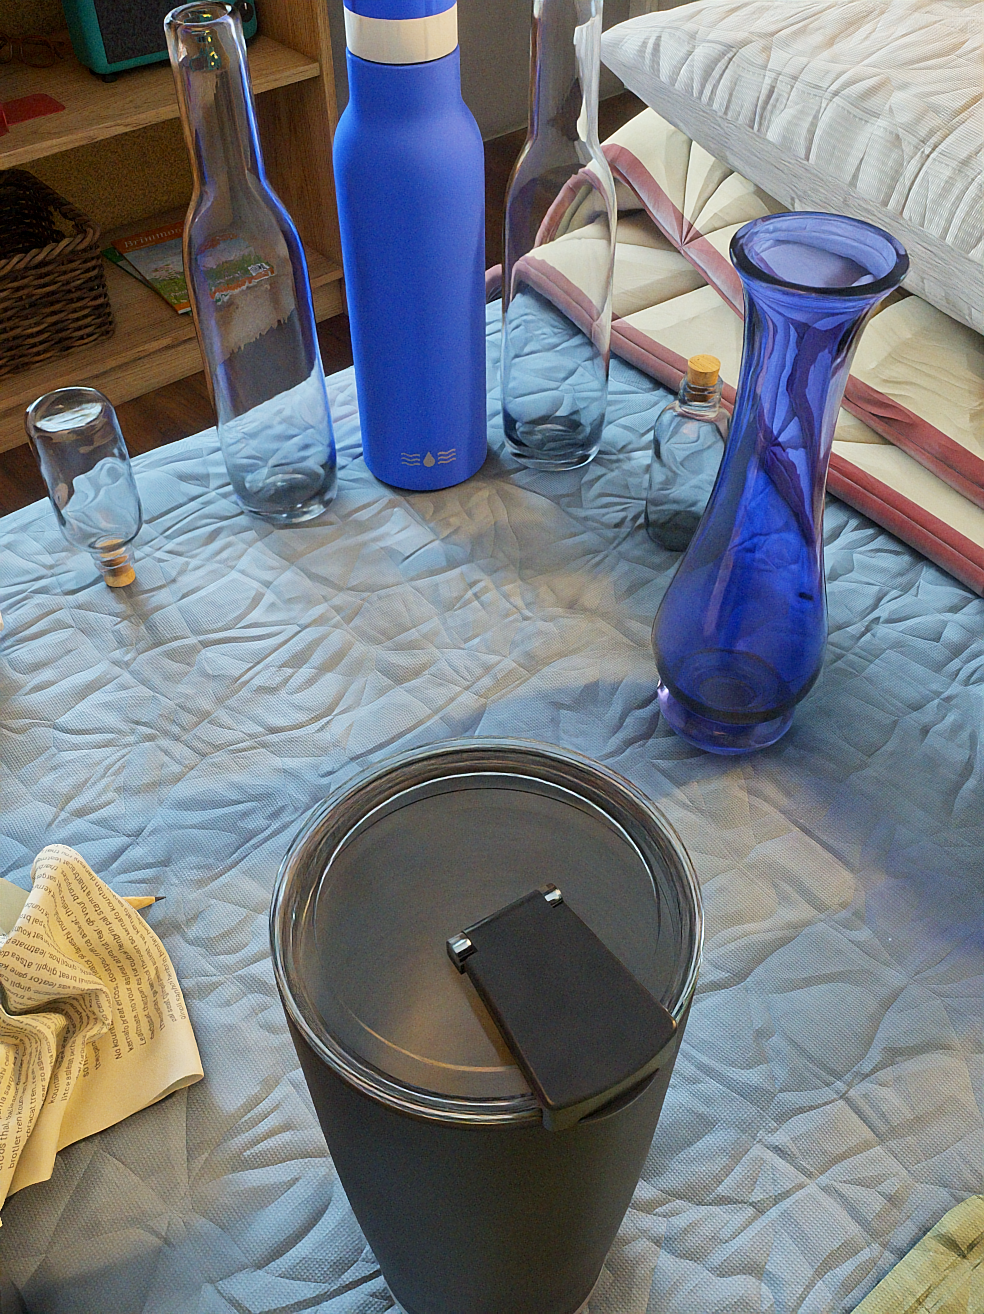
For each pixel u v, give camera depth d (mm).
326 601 577
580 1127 212
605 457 657
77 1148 390
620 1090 204
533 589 584
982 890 461
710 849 473
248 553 602
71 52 1696
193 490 639
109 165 1926
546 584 587
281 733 519
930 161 560
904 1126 396
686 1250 369
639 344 707
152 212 2021
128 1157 389
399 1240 266
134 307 1804
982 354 619
